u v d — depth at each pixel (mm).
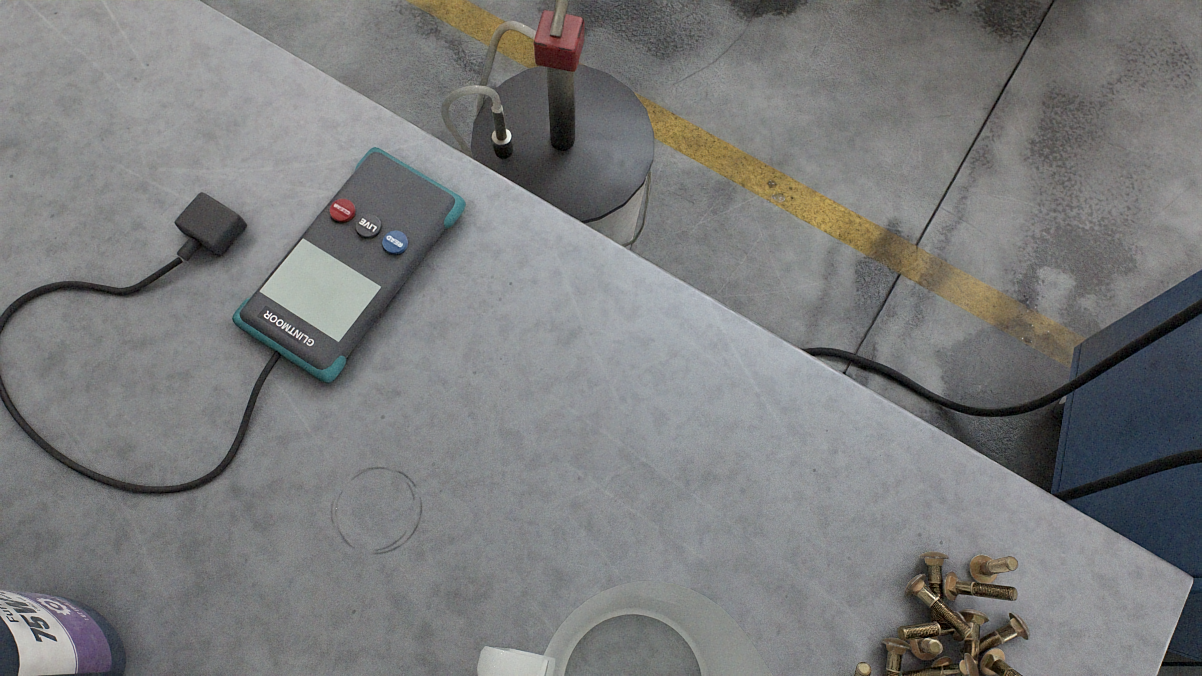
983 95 1942
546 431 758
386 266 777
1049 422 1702
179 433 751
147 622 701
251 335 767
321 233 786
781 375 779
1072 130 1918
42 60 869
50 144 839
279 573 715
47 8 889
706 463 752
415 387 768
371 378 770
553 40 1188
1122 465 1324
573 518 734
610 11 1995
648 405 767
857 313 1768
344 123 853
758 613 713
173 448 746
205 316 786
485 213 824
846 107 1925
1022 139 1908
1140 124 1926
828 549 730
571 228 821
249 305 763
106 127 846
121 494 733
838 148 1891
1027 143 1905
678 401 769
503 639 702
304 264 775
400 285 787
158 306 788
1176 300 1320
